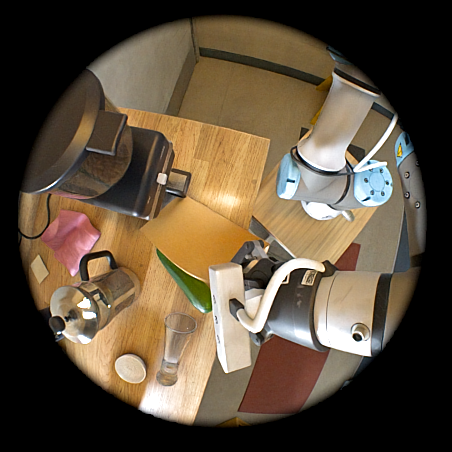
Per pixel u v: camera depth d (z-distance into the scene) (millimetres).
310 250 504
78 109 114
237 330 144
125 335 421
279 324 145
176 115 1328
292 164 315
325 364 1296
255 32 1056
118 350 419
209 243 341
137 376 404
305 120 1365
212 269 152
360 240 1333
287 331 140
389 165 1357
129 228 431
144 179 230
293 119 1364
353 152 1353
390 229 1338
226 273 147
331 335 115
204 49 1299
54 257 427
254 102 1367
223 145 439
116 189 228
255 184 436
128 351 420
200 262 307
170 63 978
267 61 1290
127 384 416
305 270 149
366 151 1360
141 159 230
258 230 1332
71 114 113
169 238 341
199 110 1362
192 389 417
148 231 359
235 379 1290
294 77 1366
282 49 1146
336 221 507
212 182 436
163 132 440
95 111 117
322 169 282
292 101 1370
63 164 114
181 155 438
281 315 142
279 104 1368
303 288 135
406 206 106
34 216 431
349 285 118
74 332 243
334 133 244
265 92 1371
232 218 433
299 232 505
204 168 437
